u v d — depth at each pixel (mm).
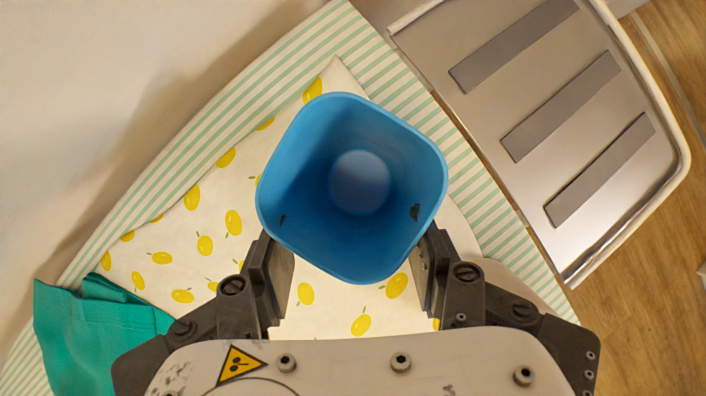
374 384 54
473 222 210
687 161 209
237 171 214
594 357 65
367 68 203
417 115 204
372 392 53
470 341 63
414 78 202
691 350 1084
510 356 58
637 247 1052
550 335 76
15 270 228
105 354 216
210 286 225
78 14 112
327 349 64
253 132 210
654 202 216
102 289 218
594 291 1083
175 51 192
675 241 1037
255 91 208
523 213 234
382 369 58
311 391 53
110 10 125
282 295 115
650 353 1097
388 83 203
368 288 218
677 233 1033
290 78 206
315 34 202
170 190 219
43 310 238
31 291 285
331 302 220
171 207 221
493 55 219
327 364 60
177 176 218
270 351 64
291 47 204
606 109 219
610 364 1113
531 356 57
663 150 219
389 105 205
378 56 201
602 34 212
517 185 231
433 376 55
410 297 217
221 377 56
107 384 205
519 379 50
